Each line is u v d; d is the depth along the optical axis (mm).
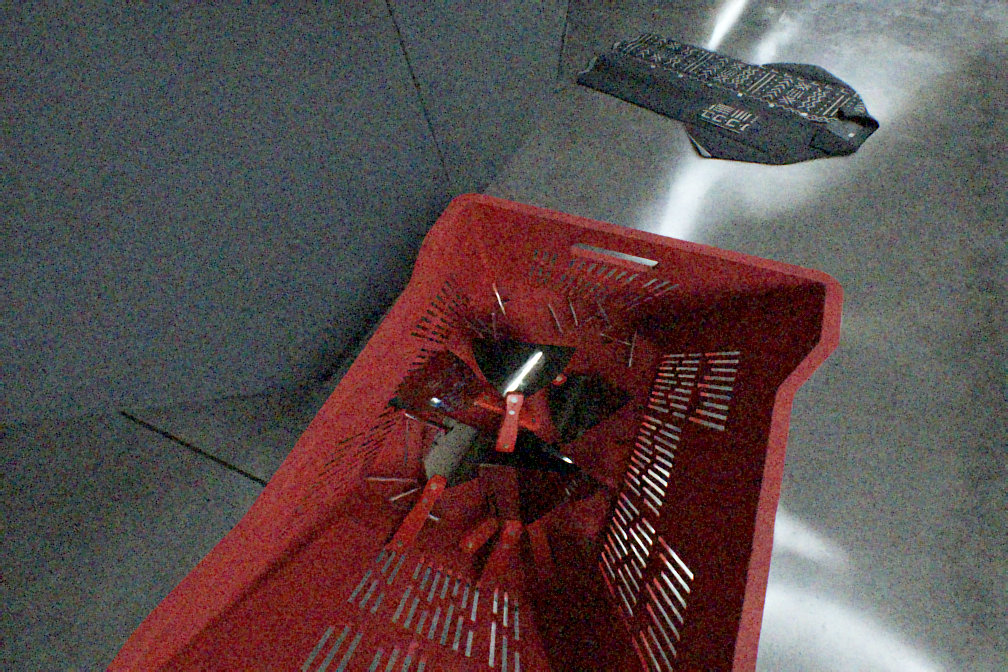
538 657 226
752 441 193
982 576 293
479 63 288
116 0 100
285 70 152
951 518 312
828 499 321
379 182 254
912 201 475
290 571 234
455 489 321
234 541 164
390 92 216
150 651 137
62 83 99
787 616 285
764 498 171
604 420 345
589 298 389
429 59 231
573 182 506
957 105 561
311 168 193
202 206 152
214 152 145
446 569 285
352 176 226
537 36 358
